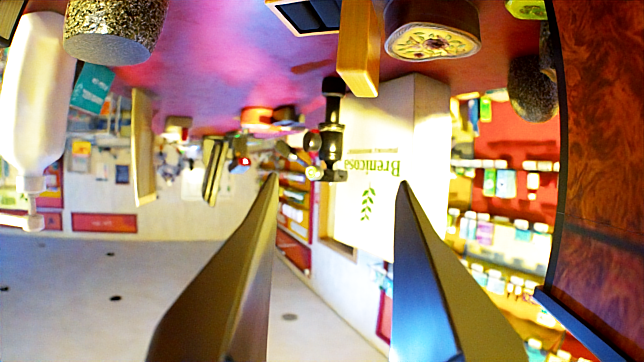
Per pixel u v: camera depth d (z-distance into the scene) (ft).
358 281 10.015
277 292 13.140
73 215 15.629
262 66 1.183
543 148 4.449
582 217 0.302
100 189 16.753
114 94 12.747
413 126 1.167
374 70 0.585
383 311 8.661
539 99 0.773
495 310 0.221
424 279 0.273
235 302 0.214
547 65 0.567
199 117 2.566
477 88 1.266
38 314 6.355
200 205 20.596
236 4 0.655
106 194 17.008
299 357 8.156
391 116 1.280
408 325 0.302
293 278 15.121
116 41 0.362
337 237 1.652
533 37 0.661
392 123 1.275
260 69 1.224
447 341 0.211
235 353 0.200
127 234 17.909
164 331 0.181
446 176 1.304
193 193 20.260
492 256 5.408
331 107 1.341
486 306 0.225
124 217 17.719
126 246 16.616
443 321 0.223
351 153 1.548
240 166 3.669
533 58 0.769
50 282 8.930
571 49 0.309
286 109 2.018
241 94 1.696
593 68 0.265
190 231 20.303
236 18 0.736
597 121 0.270
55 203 14.810
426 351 0.247
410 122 1.179
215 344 0.182
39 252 11.629
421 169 1.223
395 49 0.713
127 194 17.831
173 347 0.173
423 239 0.289
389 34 0.637
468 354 0.189
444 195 1.308
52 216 14.687
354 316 10.153
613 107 0.235
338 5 0.549
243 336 0.226
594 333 0.219
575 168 0.326
